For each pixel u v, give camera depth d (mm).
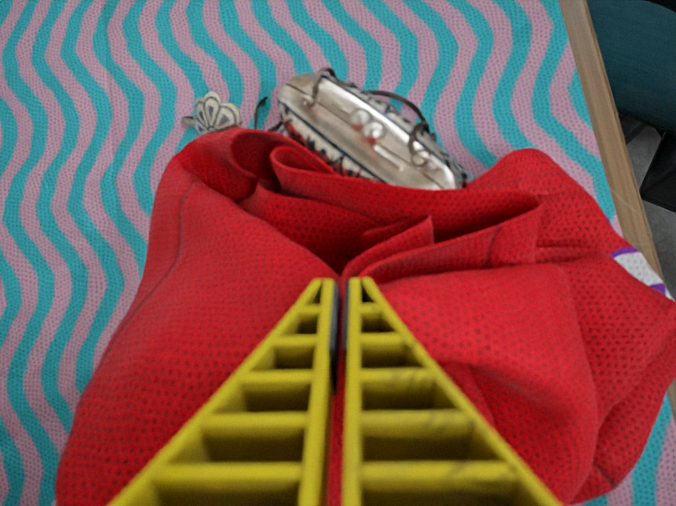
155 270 180
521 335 129
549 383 130
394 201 155
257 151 195
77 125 234
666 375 176
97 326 215
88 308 217
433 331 117
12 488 208
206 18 236
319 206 169
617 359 161
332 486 135
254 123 220
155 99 232
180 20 238
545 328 137
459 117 212
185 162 210
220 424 78
